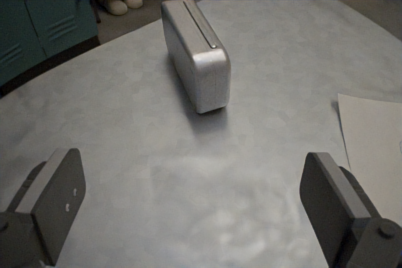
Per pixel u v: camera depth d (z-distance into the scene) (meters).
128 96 0.299
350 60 0.325
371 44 0.342
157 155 0.258
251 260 0.207
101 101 0.296
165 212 0.228
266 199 0.233
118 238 0.217
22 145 0.267
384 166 0.247
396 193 0.232
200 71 0.236
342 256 0.087
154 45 0.346
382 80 0.307
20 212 0.077
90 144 0.266
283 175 0.245
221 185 0.241
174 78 0.313
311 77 0.310
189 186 0.241
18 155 0.261
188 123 0.278
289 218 0.224
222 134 0.270
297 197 0.233
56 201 0.092
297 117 0.280
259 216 0.225
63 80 0.315
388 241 0.072
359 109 0.281
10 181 0.245
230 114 0.283
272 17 0.374
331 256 0.091
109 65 0.327
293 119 0.279
